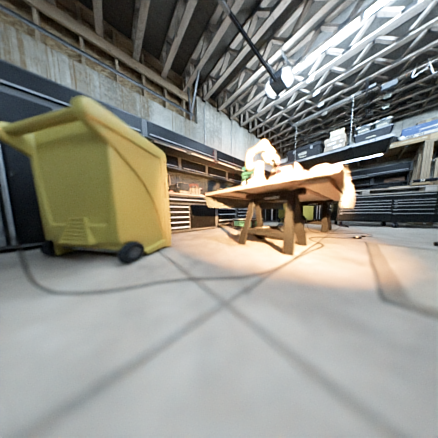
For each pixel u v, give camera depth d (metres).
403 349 0.321
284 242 1.080
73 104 0.624
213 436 0.199
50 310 0.465
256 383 0.260
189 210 2.333
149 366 0.291
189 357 0.308
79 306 0.483
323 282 0.629
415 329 0.375
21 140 0.875
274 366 0.289
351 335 0.359
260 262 0.888
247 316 0.428
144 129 1.793
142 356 0.312
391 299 0.497
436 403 0.231
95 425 0.211
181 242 1.522
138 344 0.340
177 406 0.230
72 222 0.908
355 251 1.108
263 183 0.951
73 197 0.909
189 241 1.571
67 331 0.381
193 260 0.940
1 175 1.104
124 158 0.853
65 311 0.459
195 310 0.457
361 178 4.256
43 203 0.961
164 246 1.300
